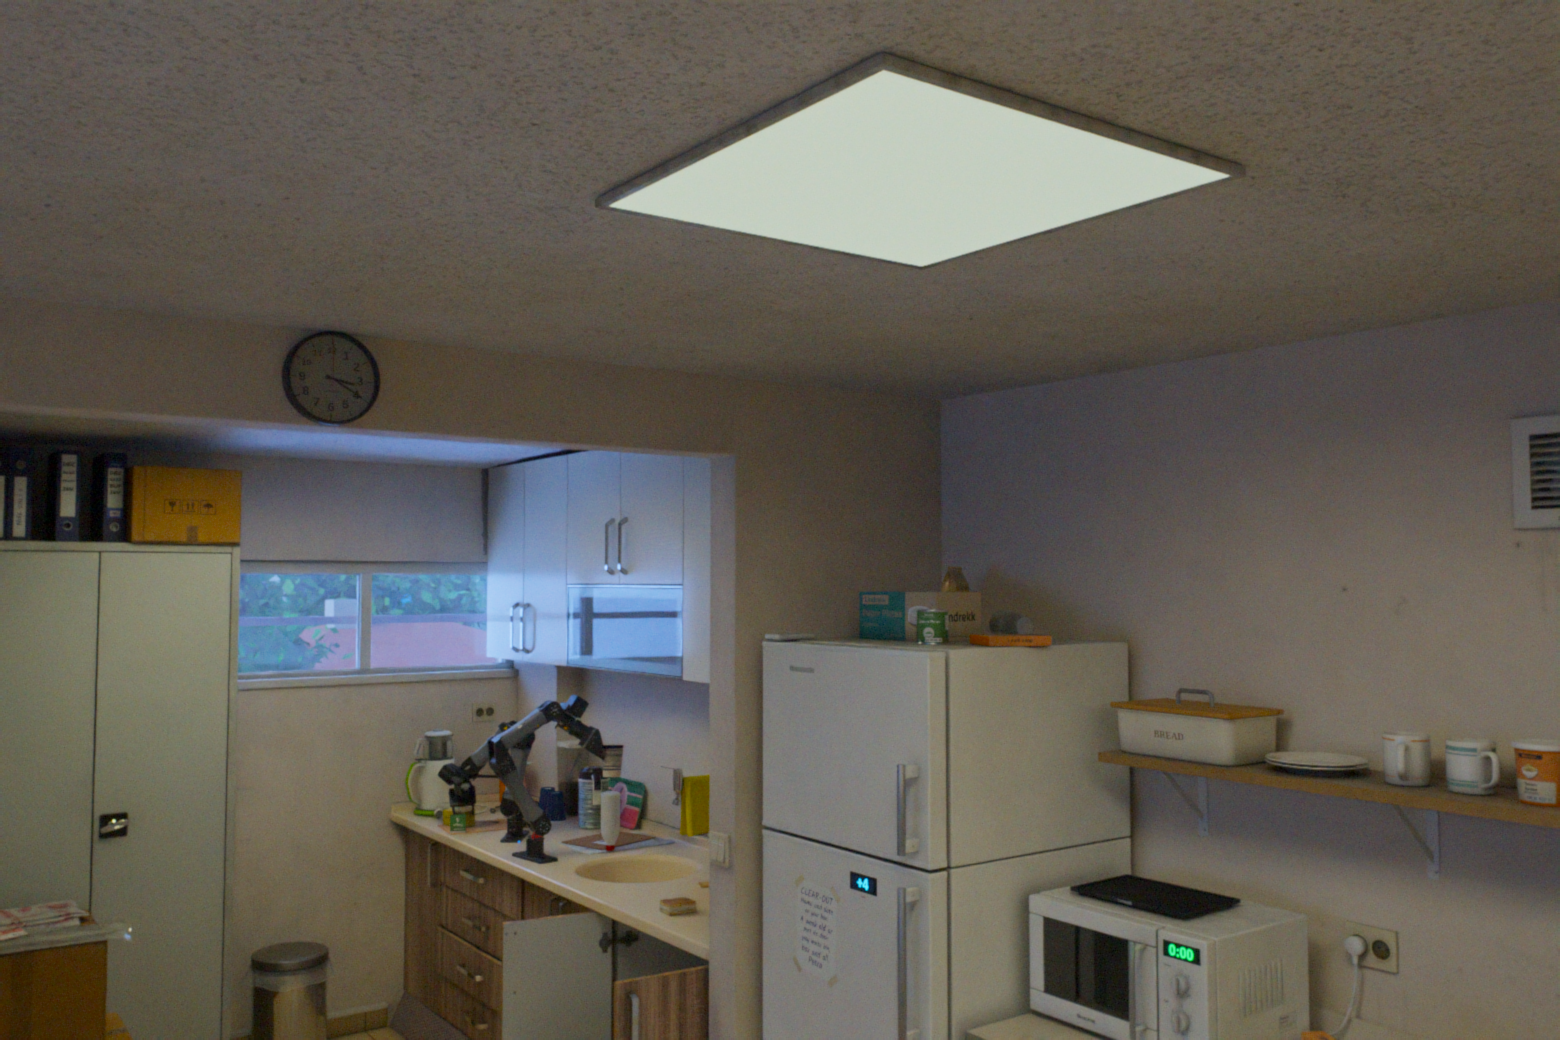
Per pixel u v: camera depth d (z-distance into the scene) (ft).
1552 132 4.908
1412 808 8.435
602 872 14.644
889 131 4.778
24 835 13.800
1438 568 8.345
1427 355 8.445
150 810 14.525
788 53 4.175
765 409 11.013
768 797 10.413
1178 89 4.480
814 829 9.909
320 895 17.035
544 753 18.003
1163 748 9.191
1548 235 6.372
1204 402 9.830
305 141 5.014
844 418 11.519
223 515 15.052
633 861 14.830
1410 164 5.286
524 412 9.700
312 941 16.950
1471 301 7.877
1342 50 4.150
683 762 15.761
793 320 8.460
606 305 8.001
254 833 16.584
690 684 15.685
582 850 15.048
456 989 16.091
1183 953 8.146
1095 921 8.728
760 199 5.631
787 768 10.216
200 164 5.291
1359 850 8.720
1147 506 10.233
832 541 11.380
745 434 10.880
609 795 14.960
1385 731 8.598
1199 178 5.335
